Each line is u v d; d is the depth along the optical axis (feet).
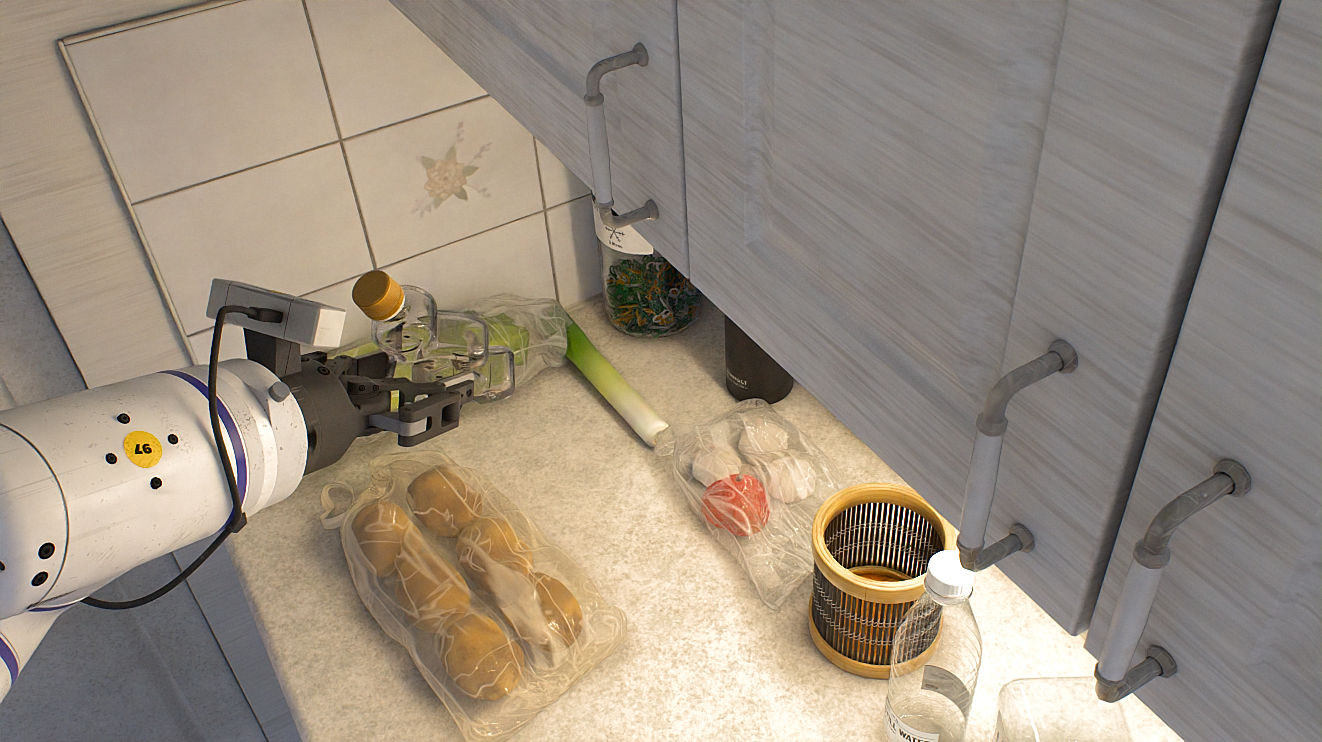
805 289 1.799
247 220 3.741
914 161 1.429
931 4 1.295
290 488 2.292
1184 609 1.303
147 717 5.005
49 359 3.885
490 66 2.697
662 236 2.193
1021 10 1.187
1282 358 1.060
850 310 1.722
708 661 3.348
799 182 1.685
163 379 2.106
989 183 1.327
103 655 4.694
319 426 2.343
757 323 1.978
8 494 1.746
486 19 2.604
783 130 1.670
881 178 1.503
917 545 3.369
